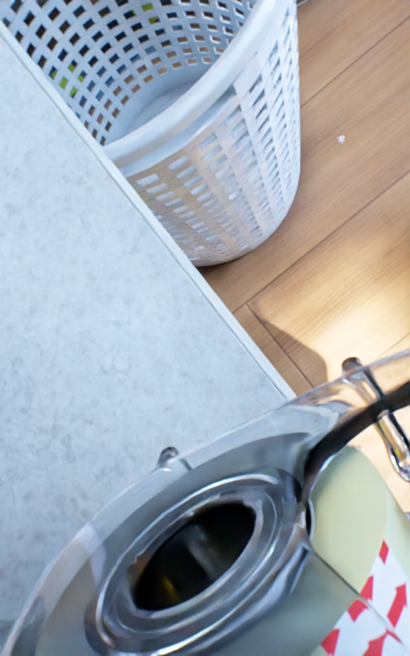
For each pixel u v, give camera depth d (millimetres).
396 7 959
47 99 244
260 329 960
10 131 246
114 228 232
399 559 73
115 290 230
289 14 511
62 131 241
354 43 969
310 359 938
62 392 231
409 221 925
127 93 969
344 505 81
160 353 224
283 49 527
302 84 981
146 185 527
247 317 966
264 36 426
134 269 229
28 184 242
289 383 942
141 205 245
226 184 624
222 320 220
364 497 80
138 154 435
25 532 229
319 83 975
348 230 944
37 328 236
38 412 232
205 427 217
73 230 236
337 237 946
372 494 80
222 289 980
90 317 231
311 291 948
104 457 225
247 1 763
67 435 229
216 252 870
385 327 918
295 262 957
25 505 230
